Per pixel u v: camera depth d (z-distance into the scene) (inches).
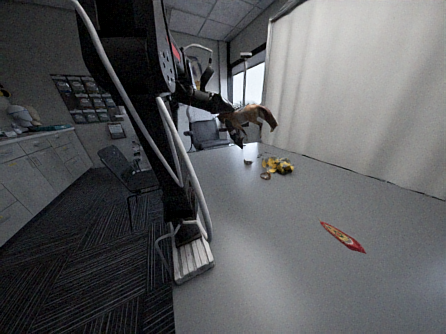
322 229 14.64
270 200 19.63
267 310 8.77
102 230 47.99
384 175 23.91
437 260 11.02
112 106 92.85
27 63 68.49
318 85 30.62
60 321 26.10
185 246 12.10
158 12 5.33
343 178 24.99
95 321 26.28
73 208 59.64
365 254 11.91
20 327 24.95
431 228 14.04
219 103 16.23
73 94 81.85
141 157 79.62
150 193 69.74
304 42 30.87
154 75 5.68
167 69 6.15
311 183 23.68
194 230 12.68
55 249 41.07
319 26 27.38
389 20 19.26
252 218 16.48
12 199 44.47
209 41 107.24
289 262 11.58
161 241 43.55
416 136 19.57
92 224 50.70
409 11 17.44
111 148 45.99
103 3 5.42
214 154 40.84
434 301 8.62
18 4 59.70
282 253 12.34
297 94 35.43
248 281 10.37
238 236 14.18
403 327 7.66
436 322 7.71
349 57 24.26
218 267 11.38
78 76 79.80
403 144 21.00
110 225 50.14
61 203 63.21
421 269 10.49
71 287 31.72
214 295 9.61
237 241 13.64
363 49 22.40
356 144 26.55
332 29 25.70
